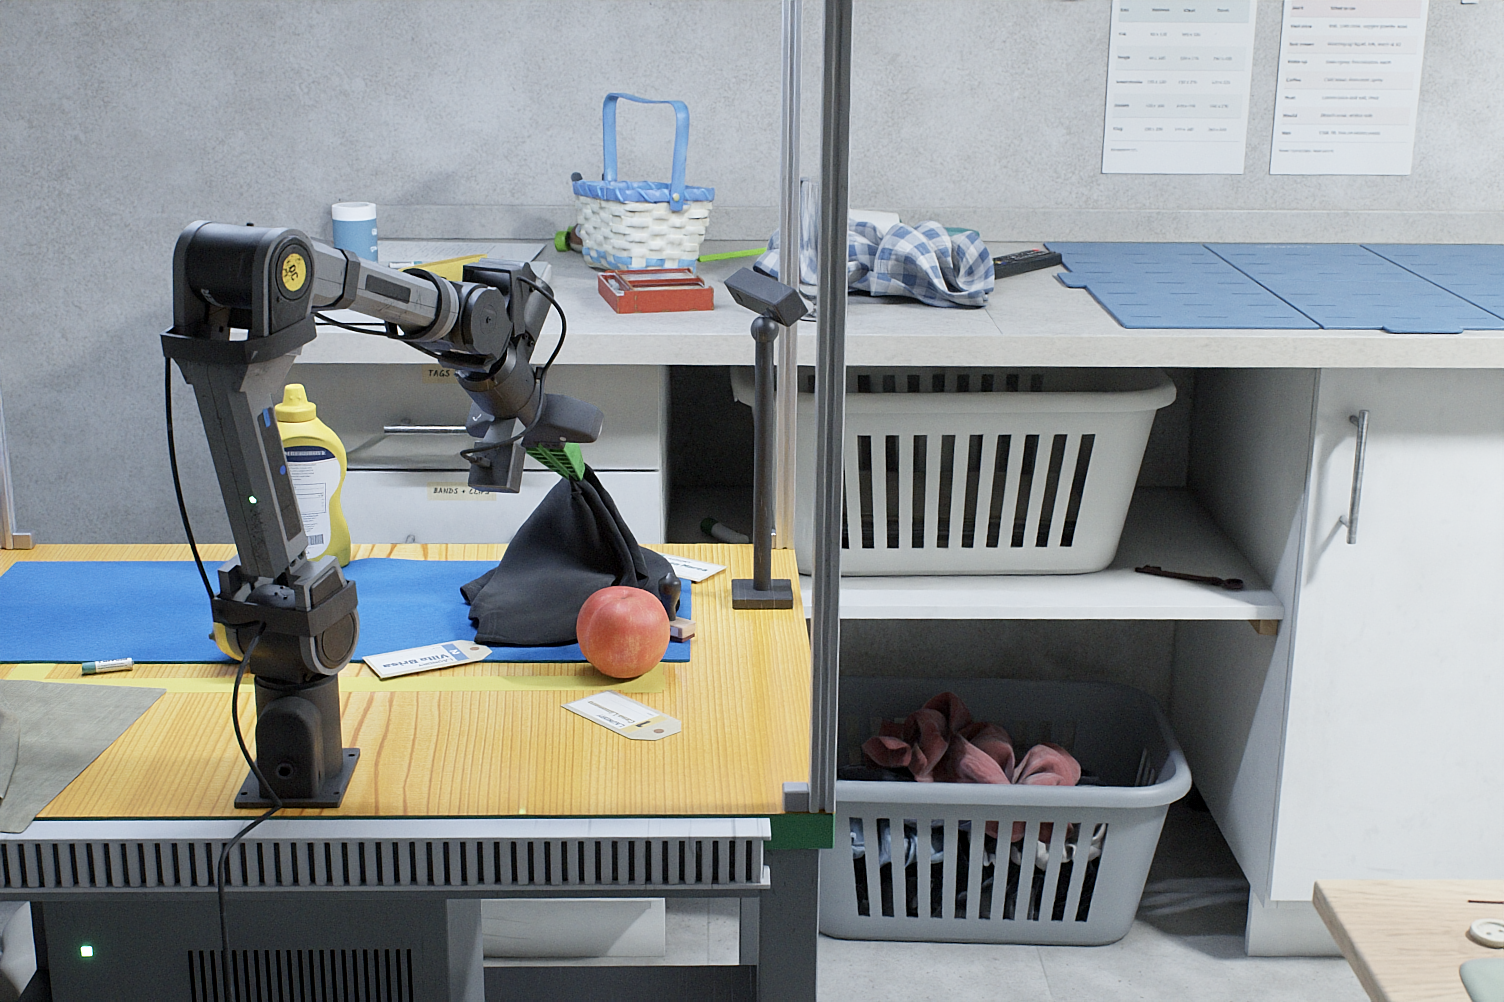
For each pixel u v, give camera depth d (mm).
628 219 2511
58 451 2985
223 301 1383
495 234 2880
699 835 1443
